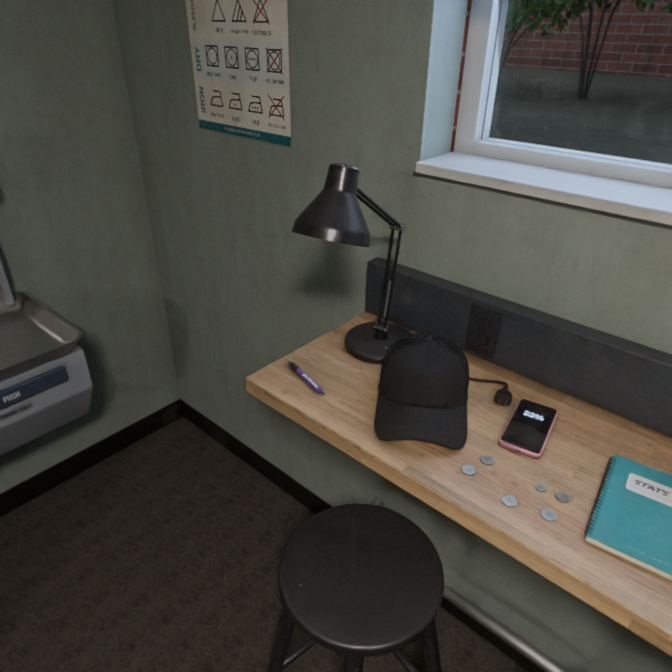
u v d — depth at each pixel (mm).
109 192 1892
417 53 1075
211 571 1821
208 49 1471
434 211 1187
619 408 1024
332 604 987
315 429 1019
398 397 977
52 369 1496
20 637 1618
